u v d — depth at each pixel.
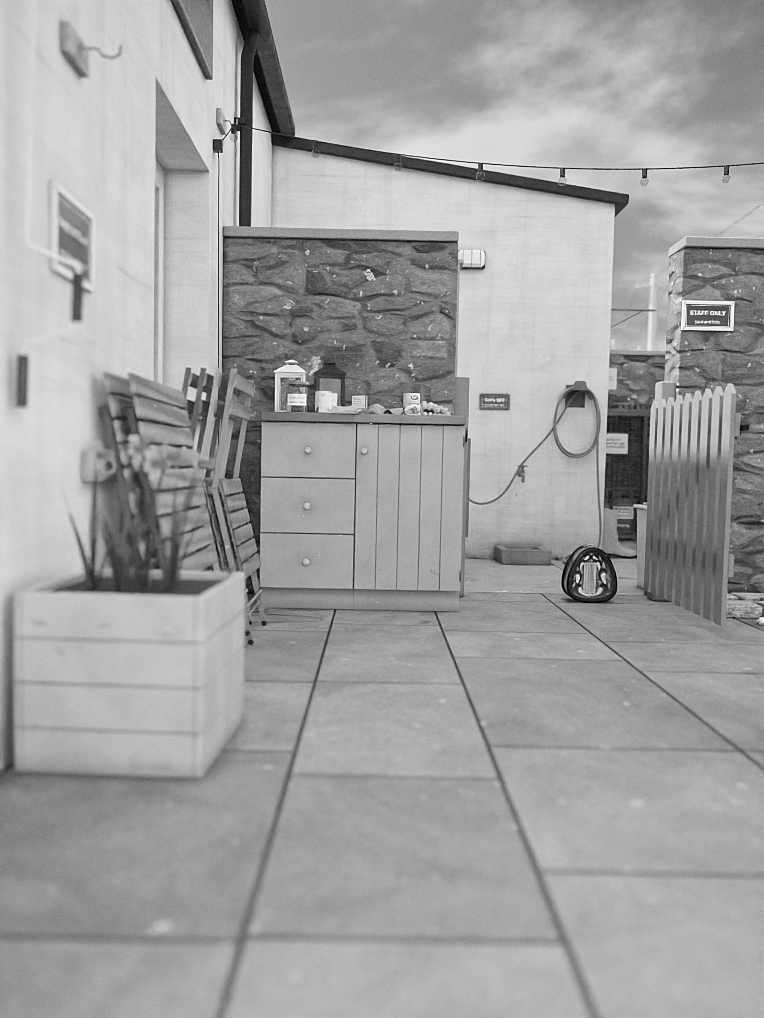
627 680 2.579
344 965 1.085
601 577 4.044
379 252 4.017
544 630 3.342
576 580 4.044
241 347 4.042
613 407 7.718
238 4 4.197
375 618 3.524
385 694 2.365
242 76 4.251
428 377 4.052
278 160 5.731
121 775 1.719
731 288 4.030
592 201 5.751
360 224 5.757
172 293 3.701
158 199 3.558
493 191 5.746
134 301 2.588
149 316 2.760
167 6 2.905
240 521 3.083
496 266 5.775
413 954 1.112
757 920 1.215
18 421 1.770
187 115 3.235
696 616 3.737
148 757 1.710
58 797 1.601
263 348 4.043
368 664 2.714
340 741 1.957
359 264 4.020
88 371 2.191
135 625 1.695
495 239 5.765
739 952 1.133
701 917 1.219
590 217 5.757
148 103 2.696
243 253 4.016
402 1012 0.994
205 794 1.630
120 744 1.711
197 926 1.168
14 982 1.035
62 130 1.979
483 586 4.529
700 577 3.410
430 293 4.029
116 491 2.448
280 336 4.039
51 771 1.722
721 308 4.029
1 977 1.044
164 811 1.547
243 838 1.443
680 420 3.687
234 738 1.962
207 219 3.683
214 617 1.778
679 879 1.331
